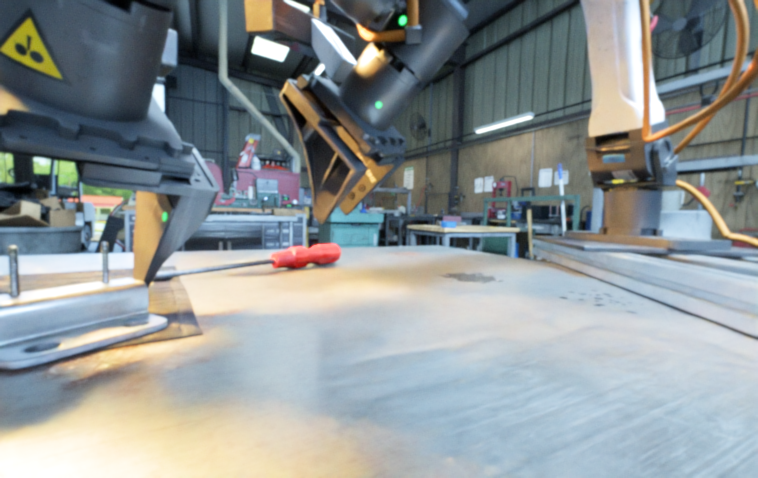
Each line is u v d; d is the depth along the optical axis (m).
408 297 0.273
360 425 0.106
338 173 0.304
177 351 0.157
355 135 0.279
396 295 0.278
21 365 0.135
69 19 0.129
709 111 0.285
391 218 4.959
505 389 0.130
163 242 0.190
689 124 0.313
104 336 0.161
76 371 0.136
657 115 0.403
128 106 0.160
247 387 0.127
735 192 3.519
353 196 0.362
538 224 4.873
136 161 0.154
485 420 0.110
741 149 3.438
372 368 0.145
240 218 2.979
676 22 3.612
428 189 8.383
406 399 0.121
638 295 0.297
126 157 0.151
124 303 0.186
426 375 0.140
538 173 5.595
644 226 0.424
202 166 0.202
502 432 0.104
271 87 10.366
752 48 3.558
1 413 0.108
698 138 3.774
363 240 4.778
